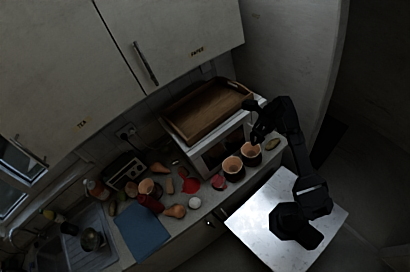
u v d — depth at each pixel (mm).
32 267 623
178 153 1029
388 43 994
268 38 744
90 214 877
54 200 812
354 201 1282
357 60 1405
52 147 443
